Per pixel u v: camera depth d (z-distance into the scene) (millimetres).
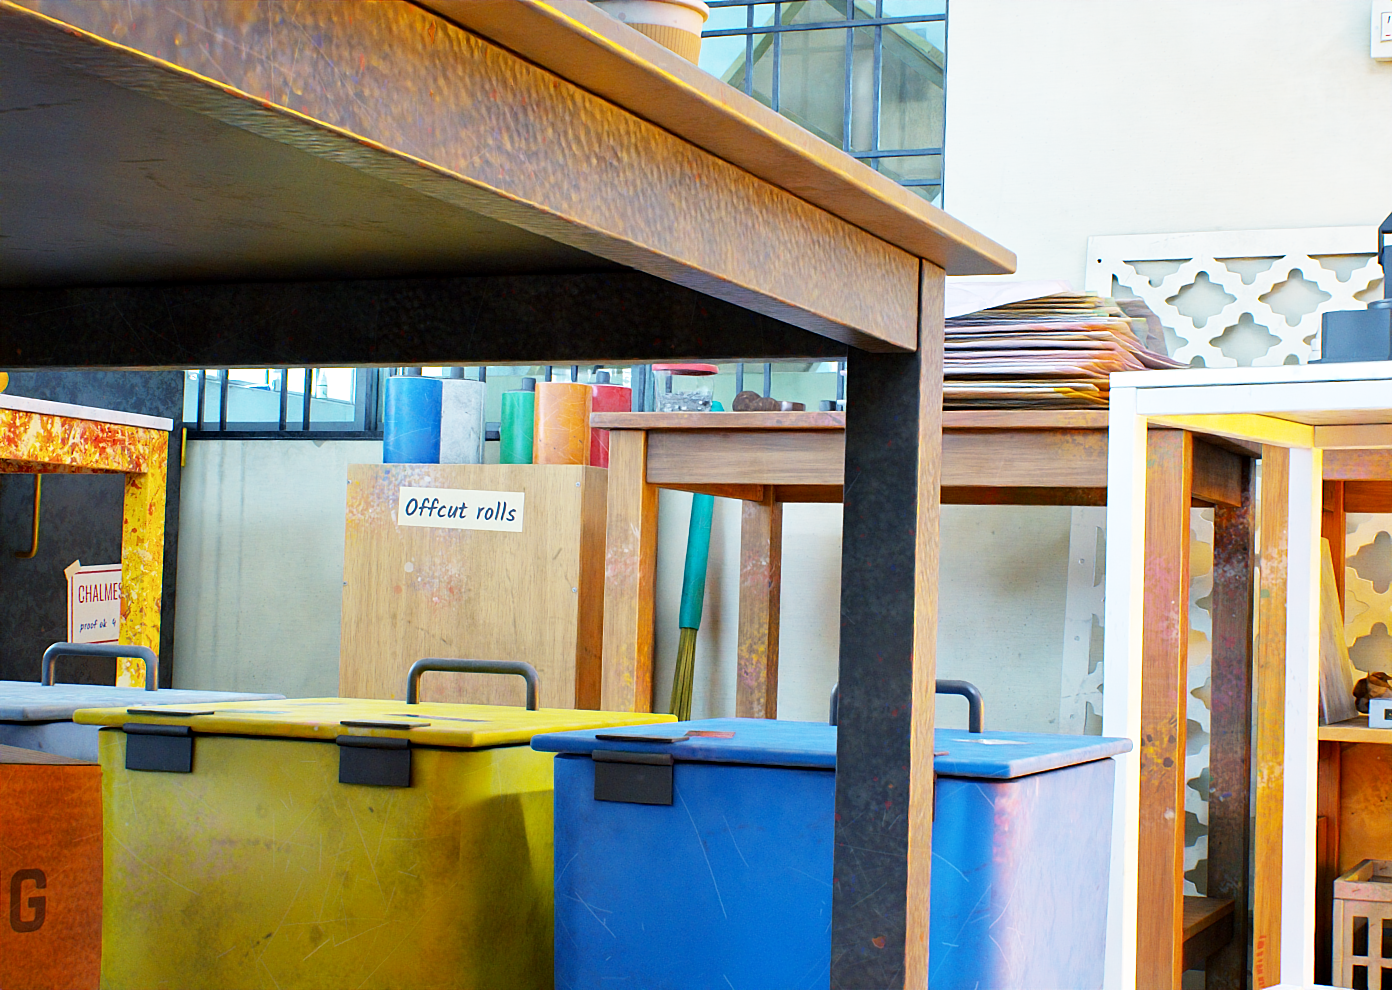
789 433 2971
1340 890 2793
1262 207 3473
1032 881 1335
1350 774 3153
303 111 636
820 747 1342
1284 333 3414
